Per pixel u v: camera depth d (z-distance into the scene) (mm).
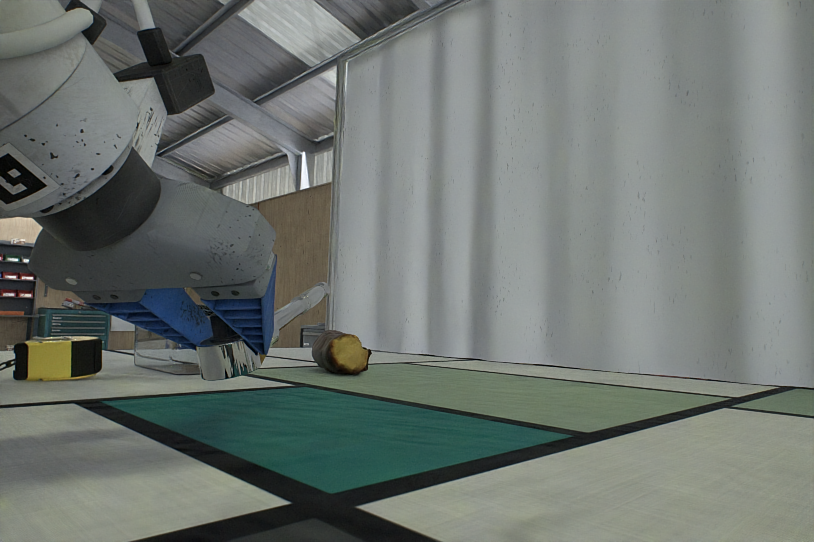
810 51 824
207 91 320
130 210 253
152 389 562
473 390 636
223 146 7521
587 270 1043
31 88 193
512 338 1145
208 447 320
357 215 1560
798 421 481
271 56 5333
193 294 8236
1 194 209
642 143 994
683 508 236
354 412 458
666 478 283
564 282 1081
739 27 885
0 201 211
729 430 427
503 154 1206
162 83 287
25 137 198
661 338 943
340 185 1590
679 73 959
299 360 1020
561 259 1091
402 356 1233
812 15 825
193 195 271
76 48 209
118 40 5190
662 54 987
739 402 600
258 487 247
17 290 6772
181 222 261
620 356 973
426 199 1390
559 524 212
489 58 1266
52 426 366
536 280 1134
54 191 215
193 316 364
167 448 315
